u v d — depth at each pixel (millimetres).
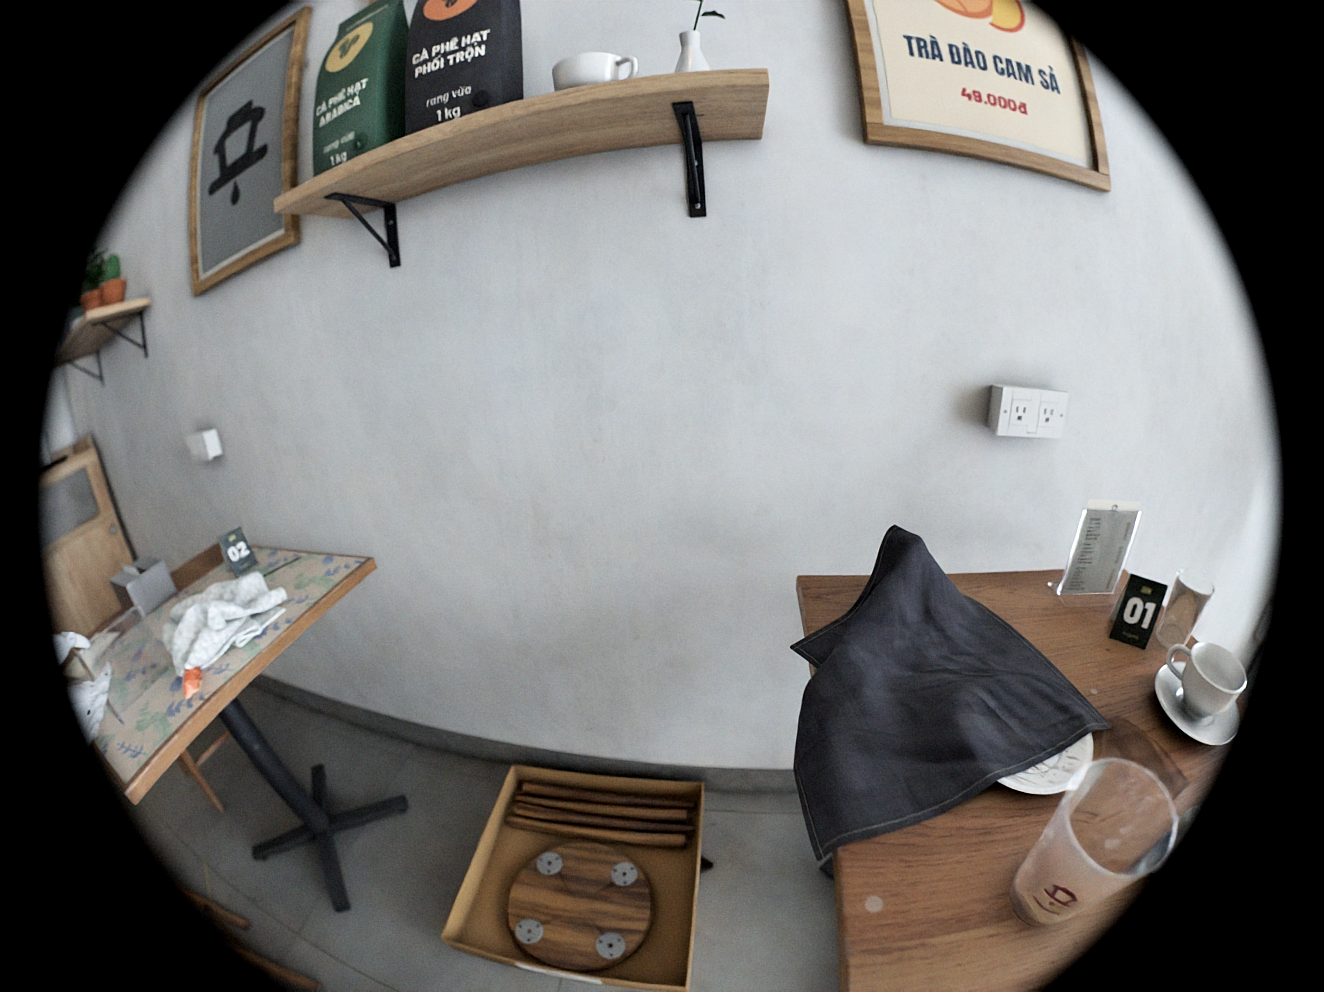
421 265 620
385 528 832
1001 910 198
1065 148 391
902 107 431
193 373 770
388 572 878
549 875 781
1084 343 510
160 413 843
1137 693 332
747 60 446
